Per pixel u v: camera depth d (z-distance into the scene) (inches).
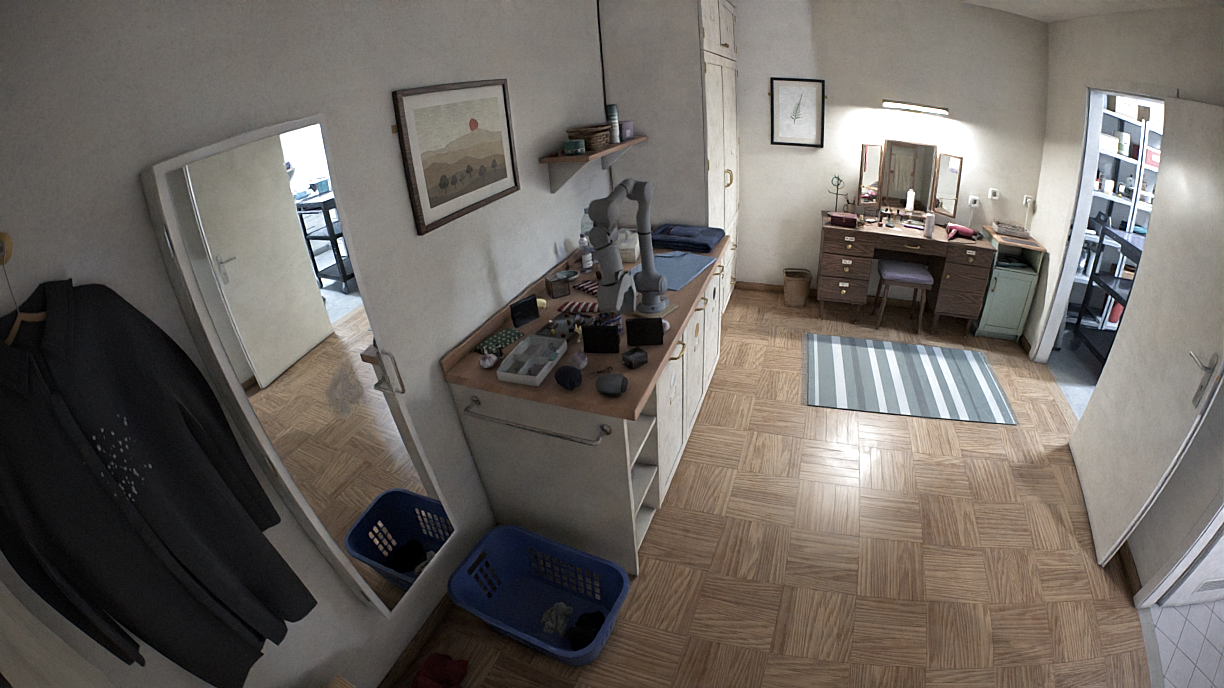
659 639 57.39
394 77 43.54
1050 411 85.10
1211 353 29.39
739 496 80.10
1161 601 33.52
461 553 65.90
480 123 58.28
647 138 94.56
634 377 55.04
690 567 68.04
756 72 120.80
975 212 114.41
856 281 122.98
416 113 47.32
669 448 75.95
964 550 60.90
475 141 58.09
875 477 79.38
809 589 61.52
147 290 23.41
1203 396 30.24
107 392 19.28
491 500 70.92
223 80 25.68
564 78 77.45
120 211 20.10
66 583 12.96
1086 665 33.92
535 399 54.27
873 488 77.13
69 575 13.52
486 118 59.23
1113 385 59.37
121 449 19.19
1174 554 31.77
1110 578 44.28
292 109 33.09
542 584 66.55
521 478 64.42
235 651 26.55
